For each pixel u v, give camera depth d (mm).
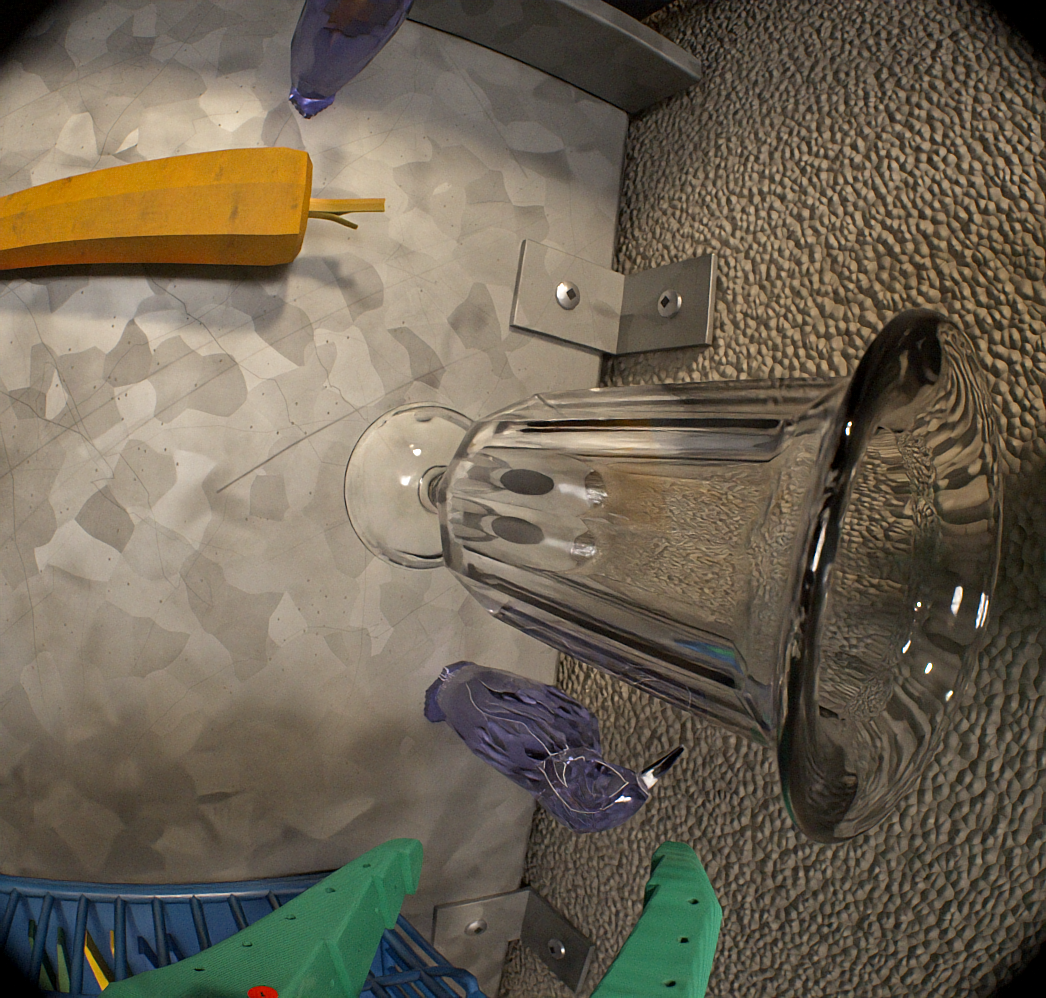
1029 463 94
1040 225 87
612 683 199
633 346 203
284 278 154
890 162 121
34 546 125
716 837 151
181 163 112
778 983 119
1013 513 96
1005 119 88
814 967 112
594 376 210
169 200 111
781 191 154
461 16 156
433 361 180
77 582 132
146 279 134
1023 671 89
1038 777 80
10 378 116
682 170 190
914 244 118
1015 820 82
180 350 142
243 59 135
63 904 121
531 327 192
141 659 143
